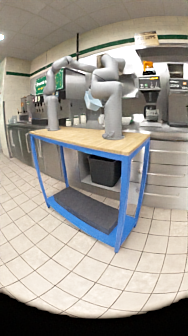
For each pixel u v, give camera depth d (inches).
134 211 42.29
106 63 26.52
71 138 27.16
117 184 54.41
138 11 47.54
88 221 30.96
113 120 24.24
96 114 81.55
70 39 82.34
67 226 35.05
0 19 33.10
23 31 56.51
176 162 33.88
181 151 32.72
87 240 28.87
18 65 99.21
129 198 47.15
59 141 27.41
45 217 38.26
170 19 44.71
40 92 72.49
